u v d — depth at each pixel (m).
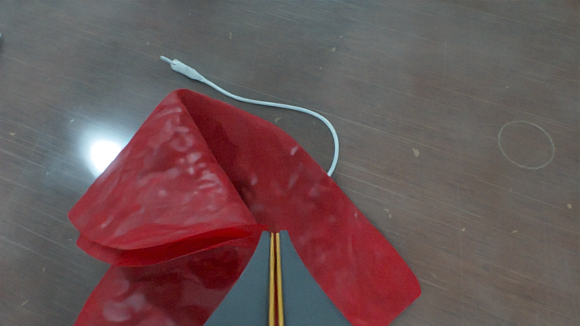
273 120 0.380
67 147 0.372
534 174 0.351
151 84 0.402
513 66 0.402
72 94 0.398
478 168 0.354
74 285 0.318
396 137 0.370
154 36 0.429
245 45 0.421
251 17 0.438
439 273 0.316
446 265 0.319
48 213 0.345
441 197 0.343
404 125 0.375
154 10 0.445
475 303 0.306
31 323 0.307
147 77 0.406
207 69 0.408
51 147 0.373
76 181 0.357
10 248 0.332
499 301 0.306
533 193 0.343
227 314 0.092
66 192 0.353
